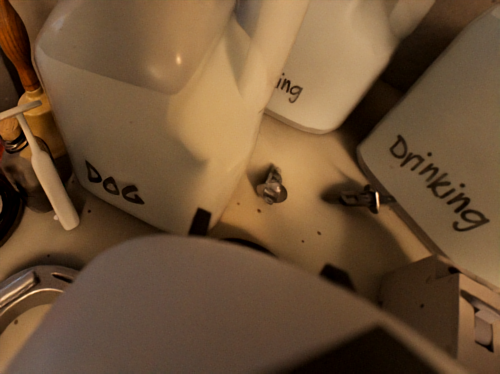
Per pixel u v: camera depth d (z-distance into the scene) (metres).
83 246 0.209
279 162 0.253
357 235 0.199
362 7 0.205
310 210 0.216
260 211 0.219
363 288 0.174
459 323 0.110
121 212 0.228
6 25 0.199
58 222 0.225
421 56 0.302
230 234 0.208
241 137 0.150
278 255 0.194
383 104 0.299
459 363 0.102
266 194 0.215
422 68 0.304
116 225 0.220
